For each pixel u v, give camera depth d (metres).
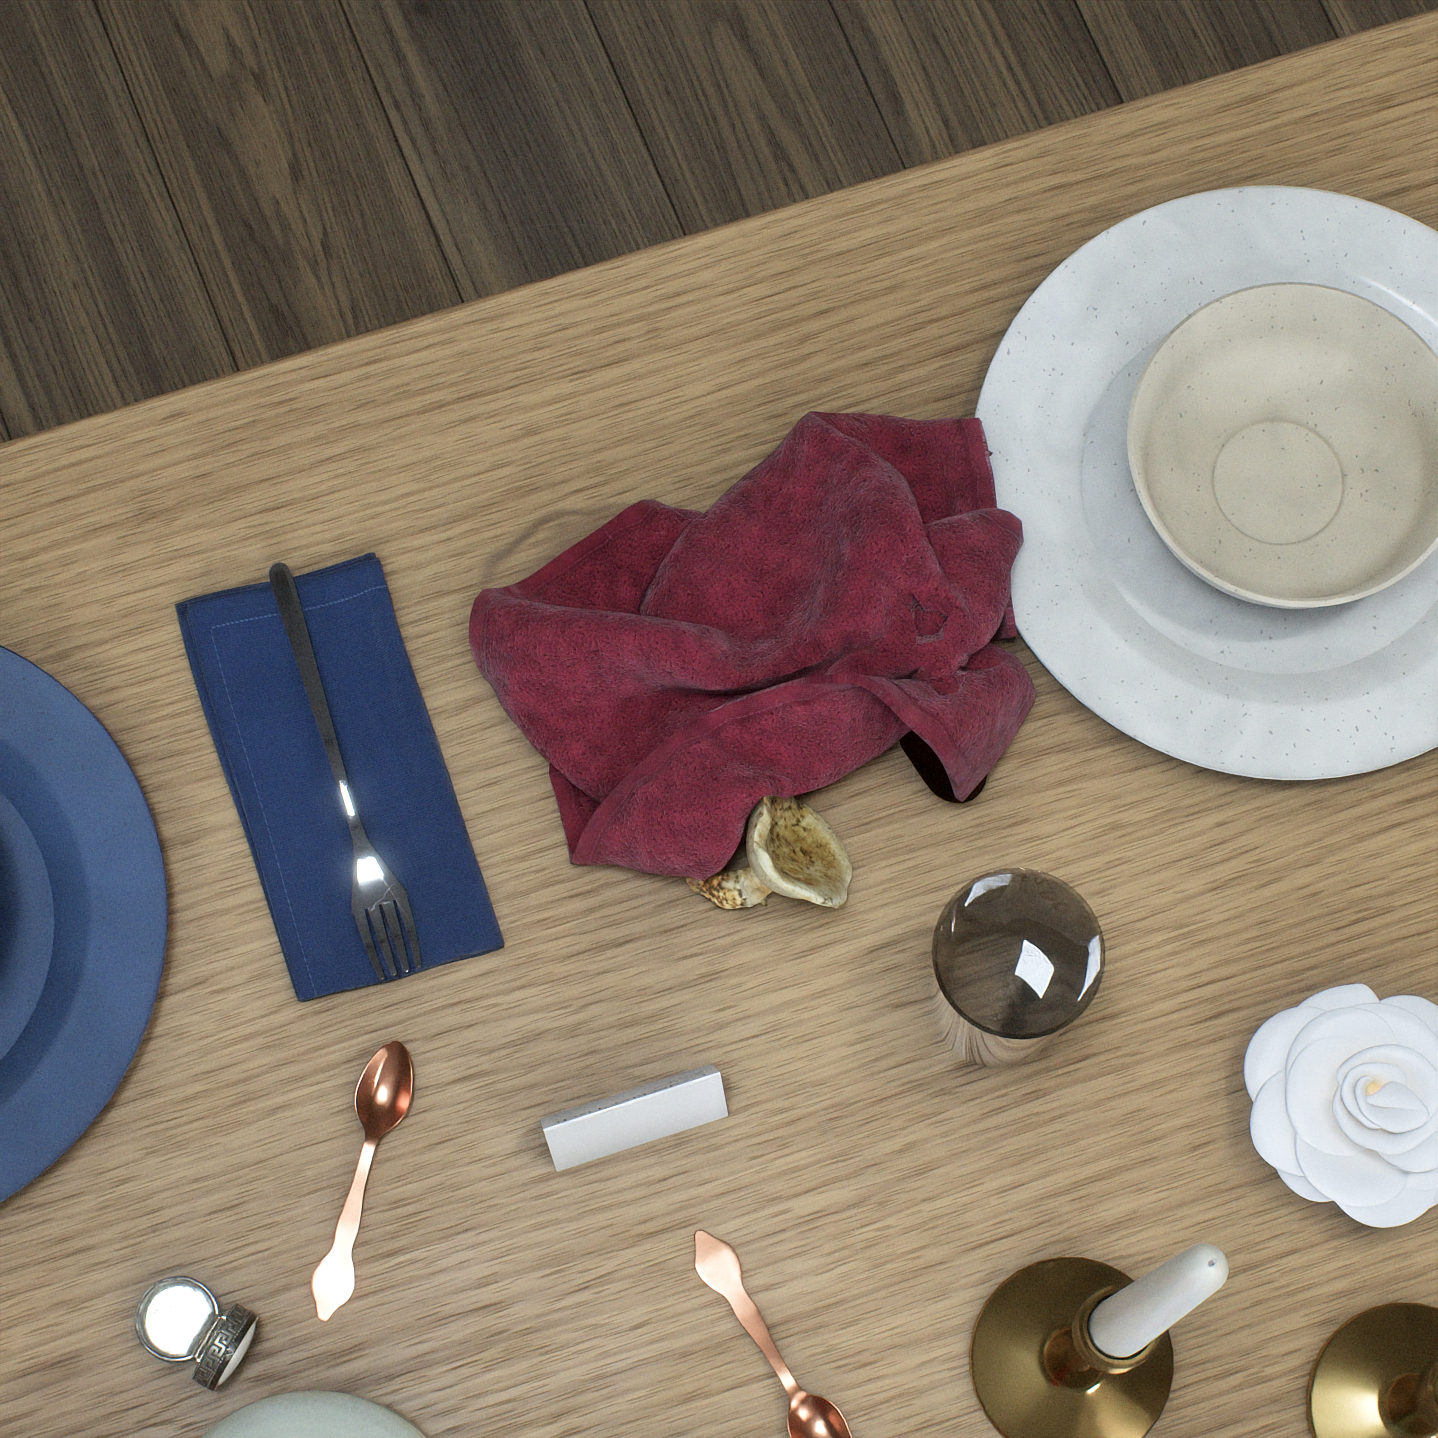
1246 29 2.366
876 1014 1.417
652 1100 1.367
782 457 1.452
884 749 1.427
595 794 1.426
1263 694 1.440
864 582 1.406
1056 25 2.366
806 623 1.415
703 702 1.431
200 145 2.343
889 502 1.414
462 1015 1.417
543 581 1.461
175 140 2.344
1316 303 1.440
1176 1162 1.401
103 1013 1.399
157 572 1.467
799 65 2.358
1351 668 1.448
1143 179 1.515
